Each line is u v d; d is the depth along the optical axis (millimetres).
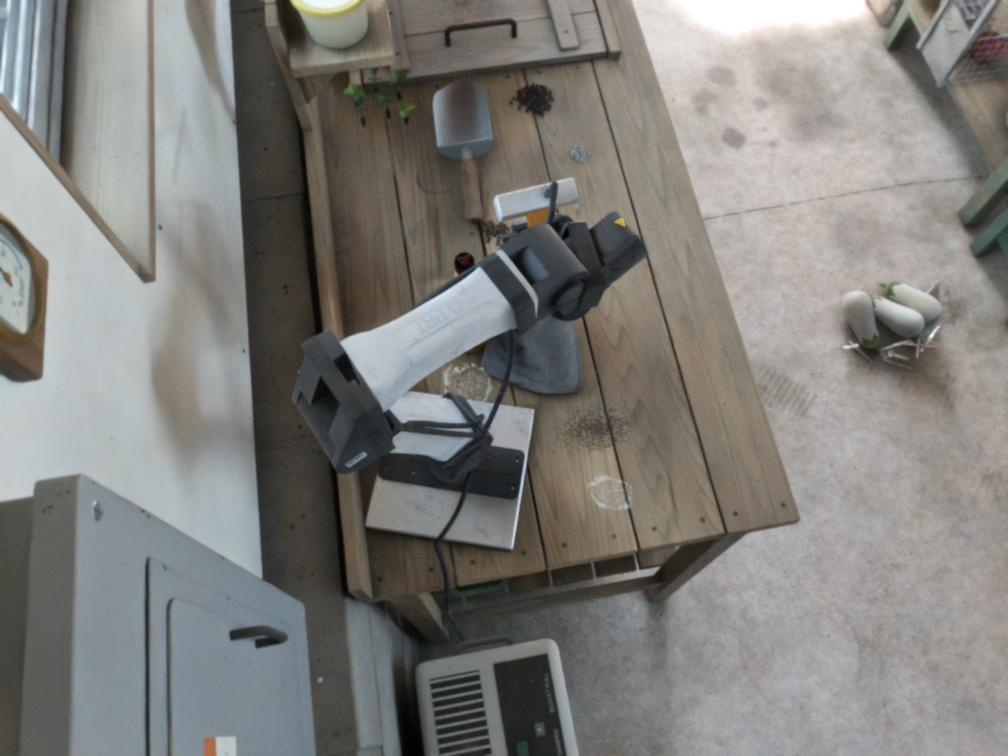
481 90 1387
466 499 1132
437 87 1445
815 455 2101
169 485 777
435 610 1584
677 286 1289
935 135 2518
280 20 1122
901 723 1850
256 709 579
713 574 1978
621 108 1431
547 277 775
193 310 942
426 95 1438
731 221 2385
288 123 1345
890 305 2209
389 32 1164
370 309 1267
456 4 1501
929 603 1956
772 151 2487
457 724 1320
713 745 1828
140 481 710
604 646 1909
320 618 1033
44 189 620
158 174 897
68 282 634
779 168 2462
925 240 2365
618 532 1132
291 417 1140
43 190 618
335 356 735
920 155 2487
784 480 1164
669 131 1411
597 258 819
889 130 2524
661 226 1334
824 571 1984
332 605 1039
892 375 2193
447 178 1367
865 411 2151
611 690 1871
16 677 356
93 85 880
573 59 1464
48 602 363
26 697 347
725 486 1160
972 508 2050
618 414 1202
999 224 2218
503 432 1171
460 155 1368
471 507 1127
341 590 1047
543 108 1429
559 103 1434
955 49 2261
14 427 524
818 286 2301
